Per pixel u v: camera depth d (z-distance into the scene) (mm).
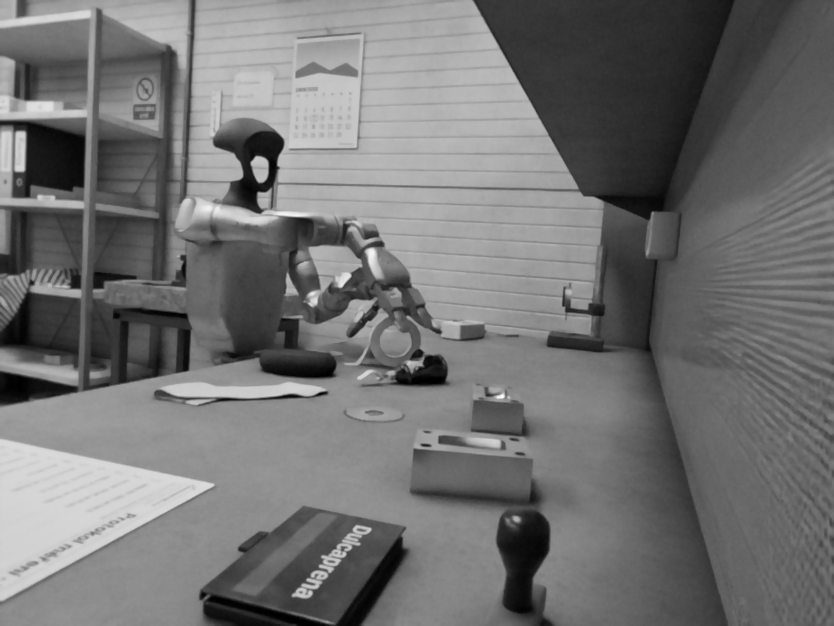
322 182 2295
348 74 2226
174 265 2583
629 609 324
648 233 869
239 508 414
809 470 175
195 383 739
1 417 579
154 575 320
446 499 459
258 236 957
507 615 279
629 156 1089
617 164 1171
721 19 514
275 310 1213
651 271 1678
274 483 464
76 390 2489
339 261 2282
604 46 592
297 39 2300
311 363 889
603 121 867
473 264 2086
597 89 726
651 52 598
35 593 296
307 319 1291
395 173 2181
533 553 274
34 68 2848
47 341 2896
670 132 899
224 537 370
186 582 316
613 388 1004
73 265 2808
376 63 2190
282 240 963
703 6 493
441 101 2104
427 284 2153
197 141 2508
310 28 2285
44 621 275
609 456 607
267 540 341
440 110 2106
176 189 2561
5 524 362
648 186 1399
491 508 448
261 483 462
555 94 758
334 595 290
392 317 953
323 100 2269
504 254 2044
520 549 274
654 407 872
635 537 417
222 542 363
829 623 148
